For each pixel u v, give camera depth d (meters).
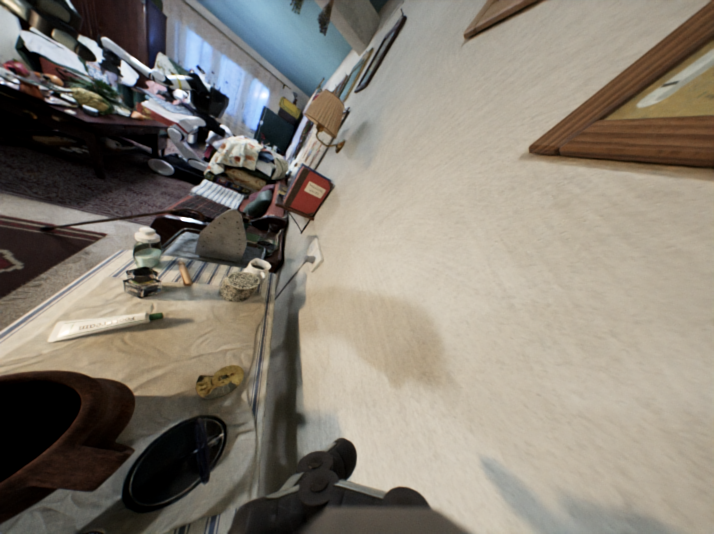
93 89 1.403
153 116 2.654
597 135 0.146
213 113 1.831
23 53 1.966
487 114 0.258
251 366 0.350
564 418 0.123
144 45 2.632
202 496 0.214
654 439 0.099
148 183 1.757
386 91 0.618
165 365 0.288
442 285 0.225
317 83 2.788
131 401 0.201
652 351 0.107
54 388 0.166
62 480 0.117
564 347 0.134
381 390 0.243
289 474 0.336
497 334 0.167
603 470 0.107
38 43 1.941
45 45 1.980
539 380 0.138
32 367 0.223
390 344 0.256
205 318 0.374
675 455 0.094
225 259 0.542
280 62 2.939
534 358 0.144
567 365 0.130
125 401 0.194
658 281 0.113
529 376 0.142
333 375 0.332
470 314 0.189
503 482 0.135
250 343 0.383
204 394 0.278
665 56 0.132
